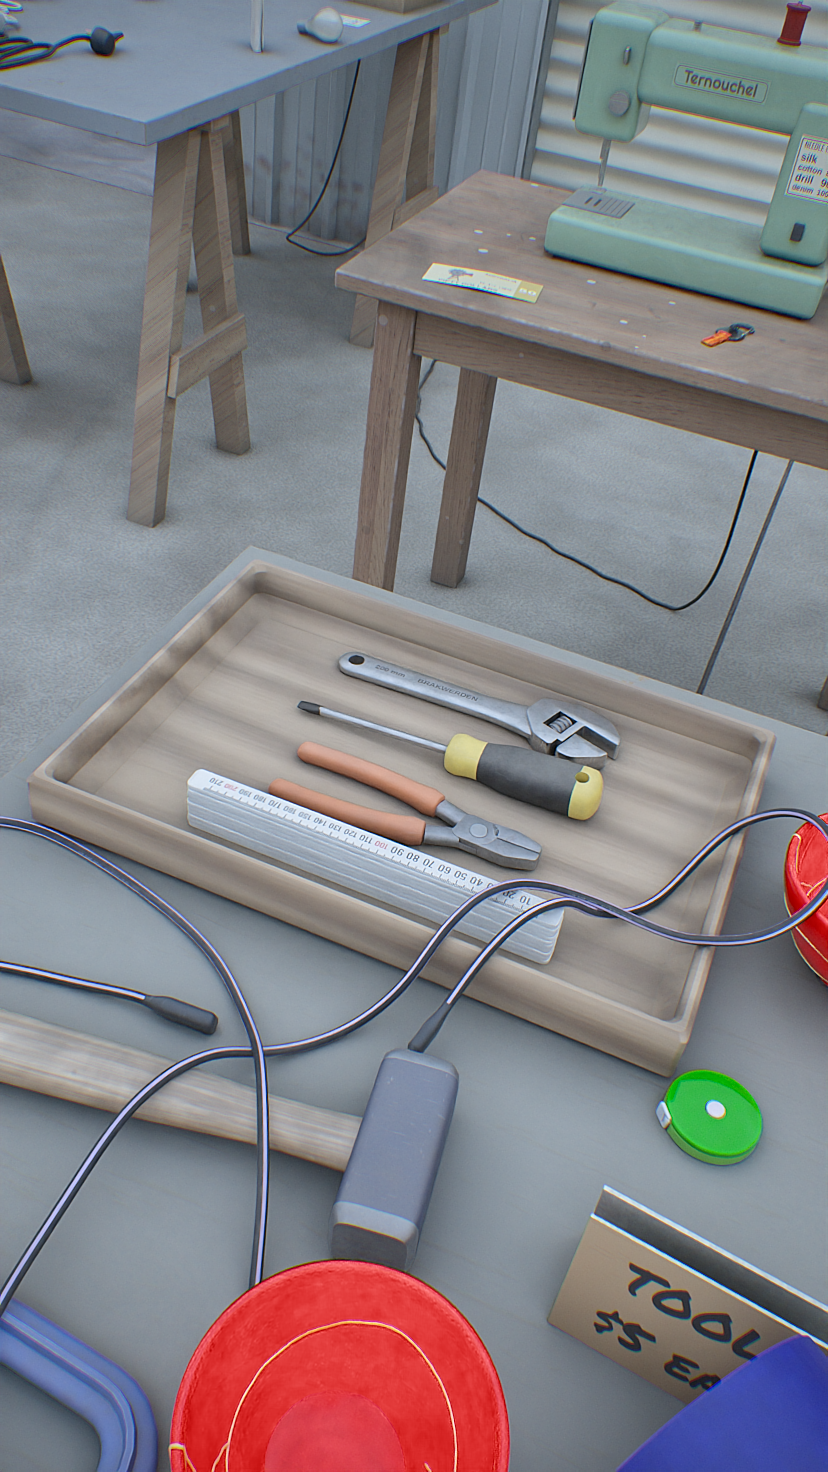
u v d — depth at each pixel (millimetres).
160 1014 644
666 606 2399
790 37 1540
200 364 2331
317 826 716
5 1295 509
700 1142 619
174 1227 565
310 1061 640
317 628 916
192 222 2174
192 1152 594
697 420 1581
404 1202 544
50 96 1886
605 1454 514
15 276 3251
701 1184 613
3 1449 490
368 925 675
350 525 2502
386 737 835
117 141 4207
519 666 875
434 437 2837
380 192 3004
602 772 833
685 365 1494
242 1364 478
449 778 811
